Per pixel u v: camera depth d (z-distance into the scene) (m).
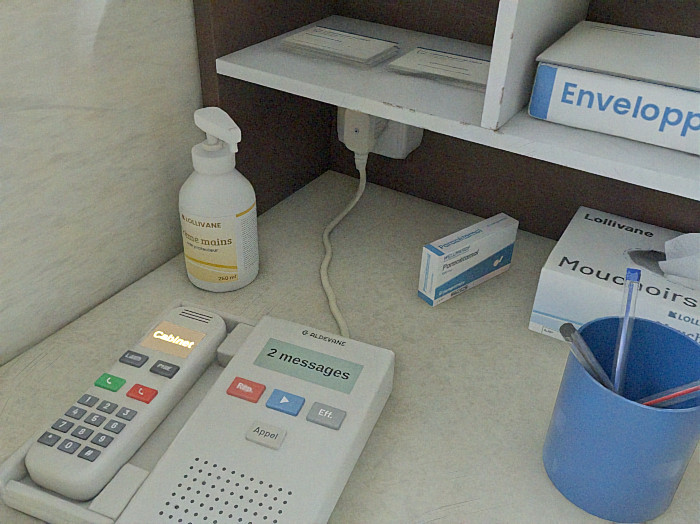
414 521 0.408
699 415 0.365
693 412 0.362
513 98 0.472
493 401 0.492
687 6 0.530
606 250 0.551
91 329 0.541
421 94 0.516
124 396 0.431
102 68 0.501
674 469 0.389
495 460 0.448
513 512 0.416
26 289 0.506
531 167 0.658
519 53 0.451
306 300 0.582
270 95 0.647
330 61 0.572
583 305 0.524
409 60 0.560
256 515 0.375
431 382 0.505
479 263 0.594
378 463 0.442
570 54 0.460
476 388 0.502
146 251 0.602
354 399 0.436
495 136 0.465
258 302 0.577
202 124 0.518
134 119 0.542
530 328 0.559
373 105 0.505
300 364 0.458
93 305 0.568
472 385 0.504
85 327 0.543
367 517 0.409
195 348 0.470
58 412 0.469
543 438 0.465
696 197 0.415
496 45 0.436
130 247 0.583
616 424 0.374
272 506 0.379
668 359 0.425
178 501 0.382
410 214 0.710
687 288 0.511
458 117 0.481
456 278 0.582
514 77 0.458
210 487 0.389
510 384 0.507
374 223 0.692
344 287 0.599
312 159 0.749
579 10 0.545
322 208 0.714
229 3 0.560
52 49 0.462
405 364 0.520
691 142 0.434
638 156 0.437
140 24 0.518
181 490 0.387
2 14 0.426
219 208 0.541
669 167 0.425
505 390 0.501
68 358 0.513
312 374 0.451
